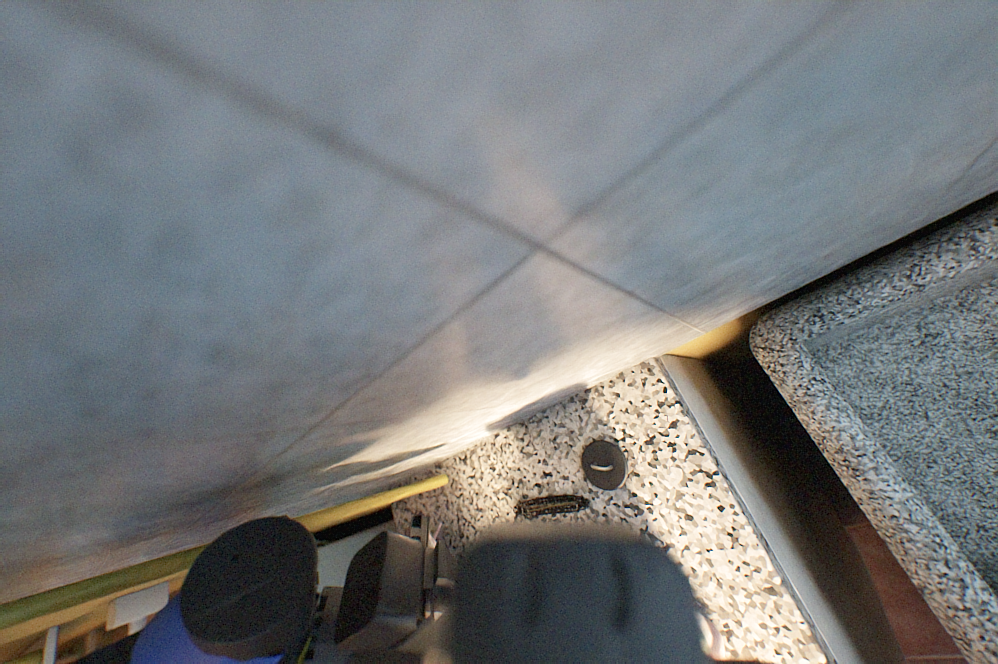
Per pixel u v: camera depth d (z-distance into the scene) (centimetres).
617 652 6.3
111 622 70.3
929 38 8.7
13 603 21.8
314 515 35.6
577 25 5.6
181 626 17.6
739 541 29.2
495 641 6.6
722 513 30.1
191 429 13.6
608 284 15.3
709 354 56.2
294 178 6.2
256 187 6.1
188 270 7.2
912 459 49.2
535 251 11.0
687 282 18.7
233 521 35.0
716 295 23.0
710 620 29.8
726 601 29.3
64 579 31.1
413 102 5.8
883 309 30.1
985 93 12.0
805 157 11.6
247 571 19.3
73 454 12.2
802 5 6.7
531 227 9.8
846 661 28.7
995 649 22.9
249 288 8.2
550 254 11.4
